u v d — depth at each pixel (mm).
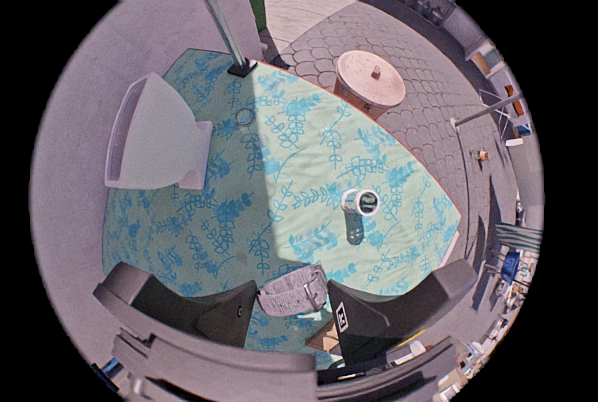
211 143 327
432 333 956
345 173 311
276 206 321
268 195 321
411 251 304
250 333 332
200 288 336
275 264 323
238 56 264
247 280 328
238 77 320
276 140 318
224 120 324
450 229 293
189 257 336
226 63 322
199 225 332
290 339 326
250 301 107
